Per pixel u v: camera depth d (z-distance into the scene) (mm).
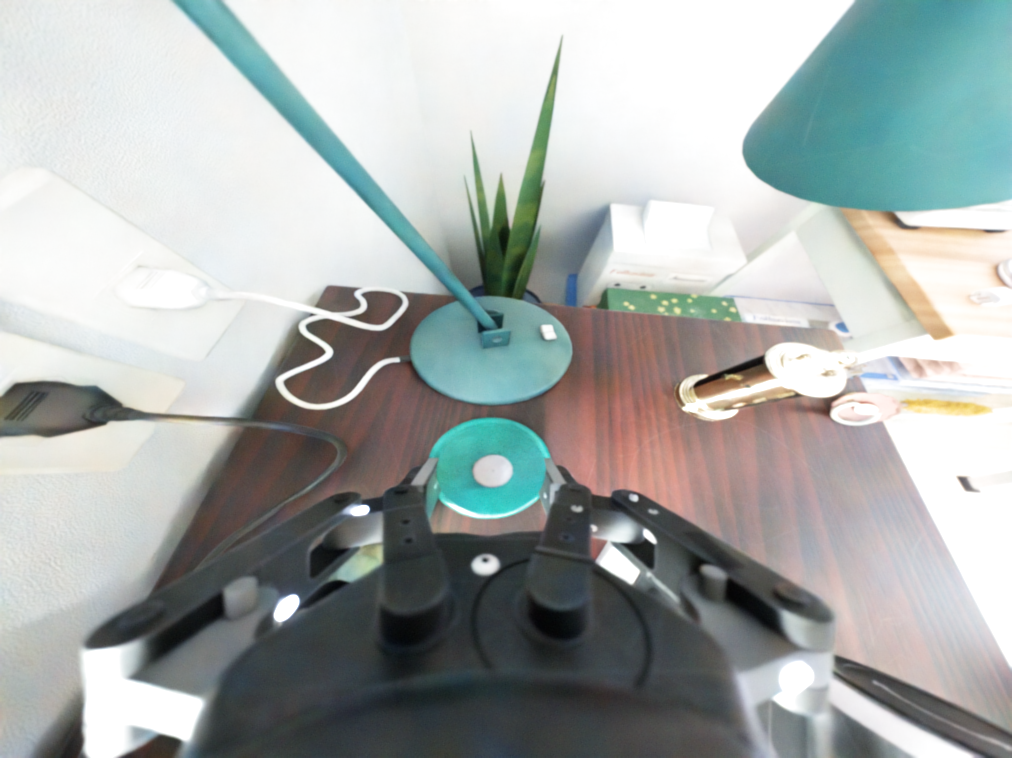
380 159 437
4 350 128
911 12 88
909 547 229
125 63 158
